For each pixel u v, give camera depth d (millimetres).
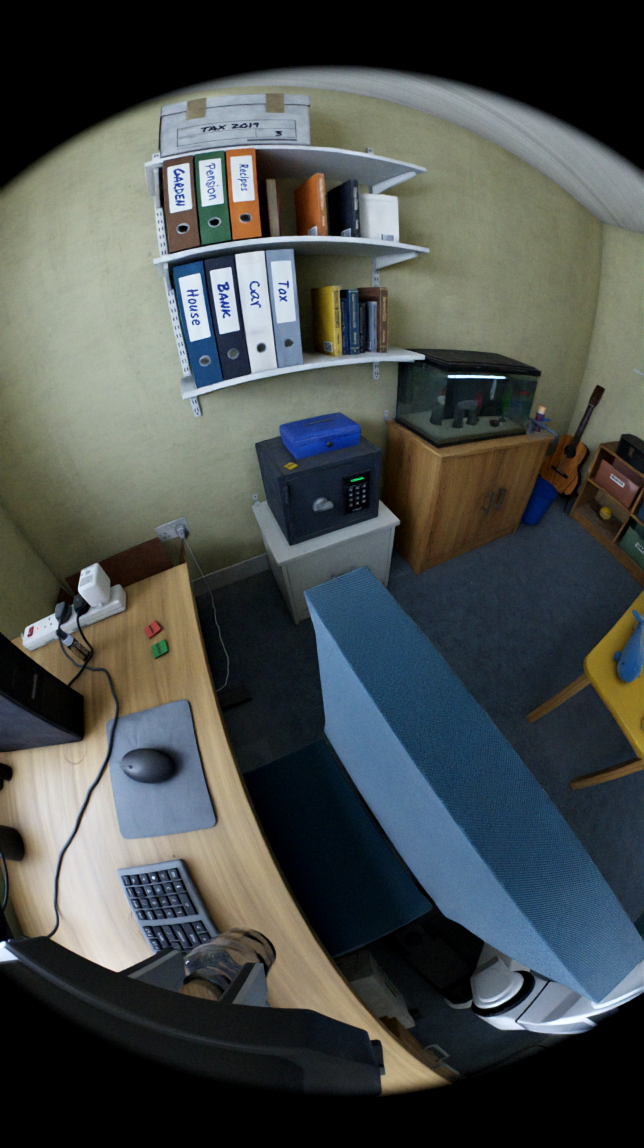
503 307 1041
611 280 825
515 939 98
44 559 1024
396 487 1503
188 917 246
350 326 779
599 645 758
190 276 471
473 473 1245
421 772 147
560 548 1724
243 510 1385
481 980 212
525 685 1194
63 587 1159
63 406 705
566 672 1203
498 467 1287
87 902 222
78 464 875
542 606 1454
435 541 1482
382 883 406
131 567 1223
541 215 566
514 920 93
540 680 1199
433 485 1224
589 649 1259
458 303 987
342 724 330
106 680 523
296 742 1121
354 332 799
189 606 639
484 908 134
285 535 1181
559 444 1844
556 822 114
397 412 1273
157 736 454
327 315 753
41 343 504
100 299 522
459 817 127
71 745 425
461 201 556
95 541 1119
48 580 1040
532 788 131
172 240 361
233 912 271
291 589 1291
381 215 495
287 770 567
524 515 1843
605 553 1683
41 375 581
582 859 93
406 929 507
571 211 483
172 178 207
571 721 1050
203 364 676
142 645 578
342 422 1016
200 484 1199
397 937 490
